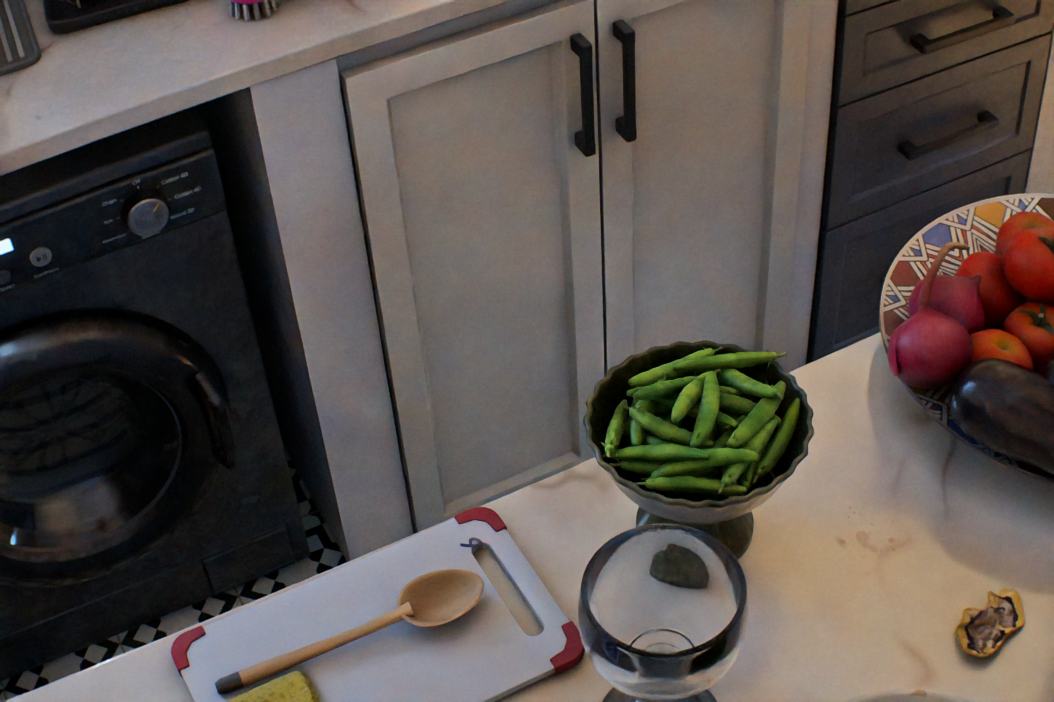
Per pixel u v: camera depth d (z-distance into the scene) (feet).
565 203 6.813
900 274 4.331
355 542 7.625
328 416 6.980
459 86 6.158
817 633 3.643
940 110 7.633
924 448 4.047
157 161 5.857
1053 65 7.827
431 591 3.747
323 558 7.850
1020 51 7.621
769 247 7.643
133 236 6.014
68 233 5.855
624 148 6.742
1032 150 8.214
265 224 6.424
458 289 6.870
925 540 3.822
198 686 3.604
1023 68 7.746
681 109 6.816
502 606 3.731
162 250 6.150
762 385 3.613
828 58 7.045
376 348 6.855
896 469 4.001
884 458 4.032
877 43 7.102
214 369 6.704
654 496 3.461
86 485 6.912
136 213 5.864
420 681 3.585
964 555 3.776
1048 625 3.596
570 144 6.578
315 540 7.940
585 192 6.800
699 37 6.593
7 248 5.751
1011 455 3.732
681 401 3.566
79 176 5.739
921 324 3.871
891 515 3.890
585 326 7.357
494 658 3.621
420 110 6.142
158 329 6.339
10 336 6.001
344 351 6.774
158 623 7.596
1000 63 7.603
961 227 4.474
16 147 5.338
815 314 8.214
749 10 6.628
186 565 7.393
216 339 6.580
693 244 7.420
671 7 6.412
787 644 3.627
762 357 3.722
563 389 7.640
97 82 5.598
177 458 6.789
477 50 6.031
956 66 7.458
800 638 3.636
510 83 6.271
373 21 5.757
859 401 4.188
